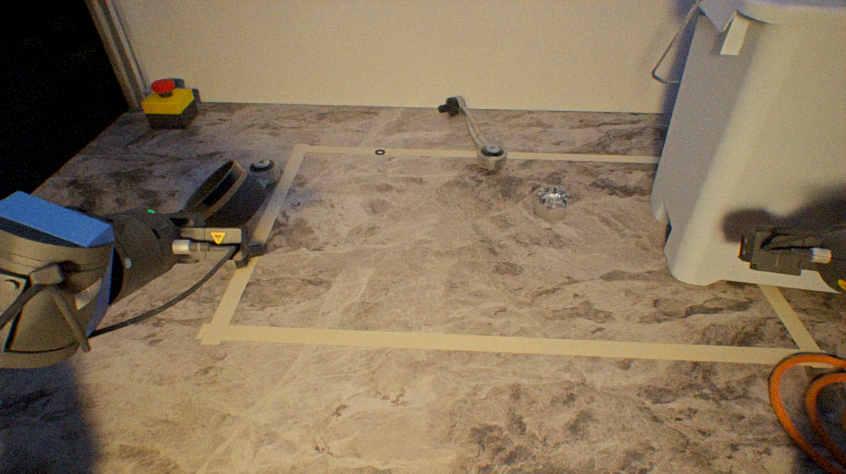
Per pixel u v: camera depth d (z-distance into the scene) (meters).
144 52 0.980
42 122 2.152
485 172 0.836
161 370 0.533
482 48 0.942
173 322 0.584
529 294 0.620
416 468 0.453
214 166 0.848
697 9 0.593
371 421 0.488
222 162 0.858
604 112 1.012
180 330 0.574
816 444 0.472
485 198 0.778
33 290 0.227
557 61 0.951
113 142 0.909
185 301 0.609
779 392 0.515
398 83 0.995
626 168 0.848
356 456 0.461
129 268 0.313
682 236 0.614
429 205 0.764
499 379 0.525
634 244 0.695
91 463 0.455
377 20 0.919
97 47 2.198
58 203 0.764
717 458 0.461
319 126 0.961
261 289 0.625
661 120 0.985
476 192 0.791
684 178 0.622
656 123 0.975
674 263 0.638
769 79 0.456
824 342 0.565
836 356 0.550
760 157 0.504
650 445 0.470
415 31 0.928
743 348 0.557
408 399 0.507
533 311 0.599
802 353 0.553
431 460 0.458
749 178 0.521
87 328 0.289
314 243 0.694
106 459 0.458
